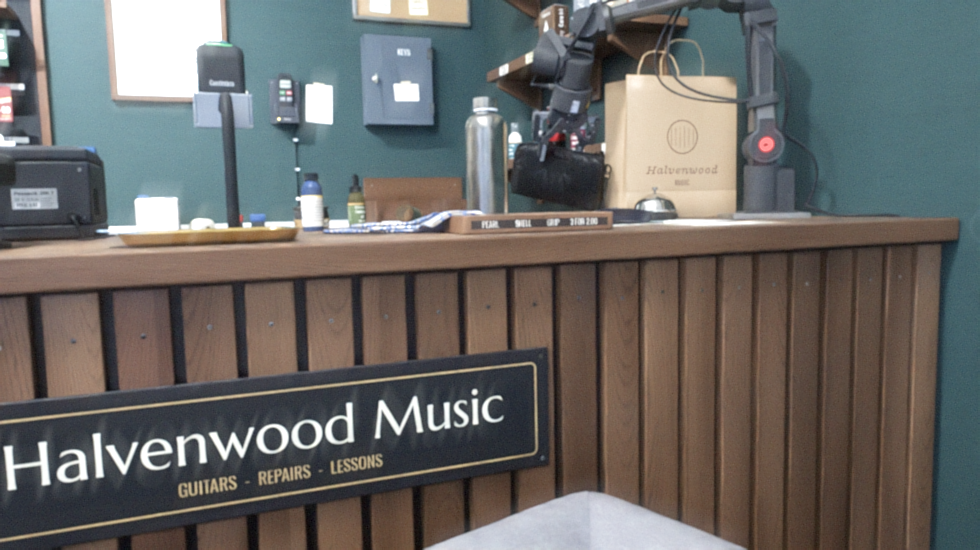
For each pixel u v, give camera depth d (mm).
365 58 2703
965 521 1161
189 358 753
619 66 2025
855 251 1093
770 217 1283
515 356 881
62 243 935
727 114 1465
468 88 2936
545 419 904
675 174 1451
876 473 1153
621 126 1481
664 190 1447
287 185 2708
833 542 1117
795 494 1080
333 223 2756
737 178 1607
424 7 2826
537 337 899
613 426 951
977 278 1120
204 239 780
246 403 769
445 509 873
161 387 738
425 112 2803
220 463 764
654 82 1424
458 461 865
